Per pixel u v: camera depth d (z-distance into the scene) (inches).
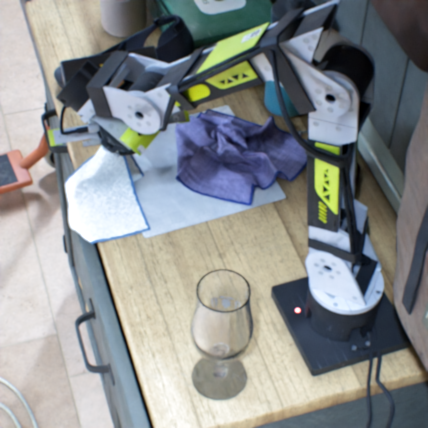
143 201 56.52
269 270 53.34
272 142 60.07
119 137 46.77
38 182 101.06
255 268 53.41
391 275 53.31
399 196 55.42
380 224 55.81
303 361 49.41
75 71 49.09
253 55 39.01
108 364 53.44
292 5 56.63
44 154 97.24
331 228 44.68
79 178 56.49
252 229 55.31
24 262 93.86
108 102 44.96
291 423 49.89
